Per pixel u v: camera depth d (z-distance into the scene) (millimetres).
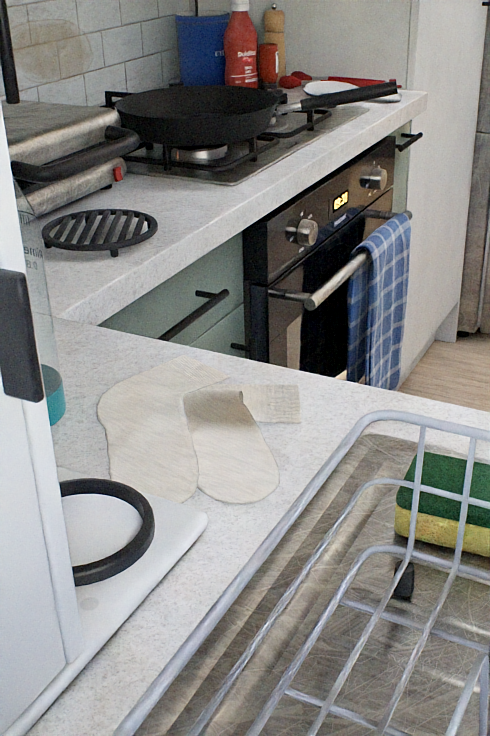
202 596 561
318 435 724
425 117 2106
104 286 1015
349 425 737
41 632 452
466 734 469
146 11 1996
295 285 1496
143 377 814
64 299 985
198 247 1188
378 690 496
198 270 1274
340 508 634
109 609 522
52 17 1728
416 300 2361
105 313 1025
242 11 1901
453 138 2369
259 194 1319
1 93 1647
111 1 1879
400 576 542
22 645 439
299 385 799
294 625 539
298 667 480
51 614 456
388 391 786
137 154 1515
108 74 1919
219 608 383
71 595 470
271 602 551
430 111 2133
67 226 1206
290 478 672
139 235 1112
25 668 445
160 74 2095
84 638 502
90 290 1006
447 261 2580
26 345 367
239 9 1895
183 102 1574
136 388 795
